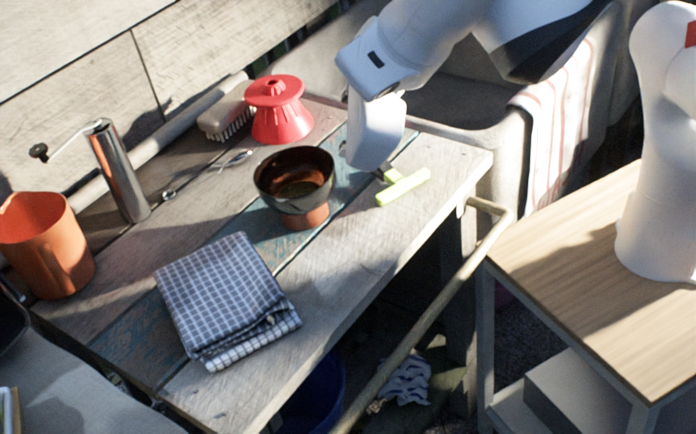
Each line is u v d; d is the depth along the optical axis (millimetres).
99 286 1052
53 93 1132
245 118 1333
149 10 1228
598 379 1398
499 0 727
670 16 907
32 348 863
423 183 1126
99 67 1184
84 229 1160
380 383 953
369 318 1665
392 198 1103
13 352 861
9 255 974
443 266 1336
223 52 1402
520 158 1278
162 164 1270
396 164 1173
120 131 1263
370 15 1679
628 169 1284
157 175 1247
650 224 1038
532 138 1256
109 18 1169
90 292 1045
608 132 1950
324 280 996
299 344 916
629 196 1113
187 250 1085
